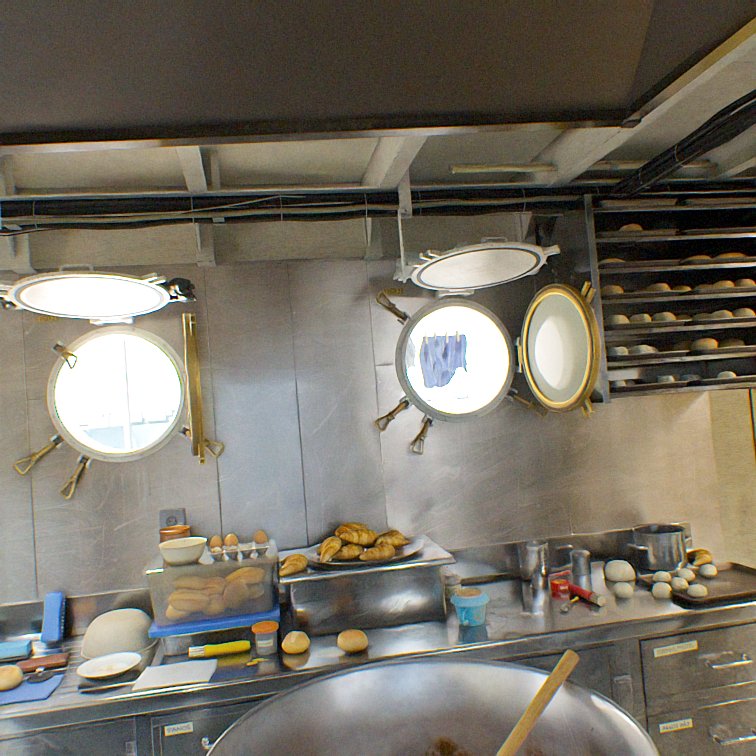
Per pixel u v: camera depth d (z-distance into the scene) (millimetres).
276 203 2099
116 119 895
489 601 2208
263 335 2394
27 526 2220
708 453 2685
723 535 2679
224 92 874
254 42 794
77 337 2282
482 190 2243
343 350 2444
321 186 2465
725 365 2577
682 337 2687
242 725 941
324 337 2434
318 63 846
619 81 979
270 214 2118
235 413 2361
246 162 2203
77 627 2213
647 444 2640
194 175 1910
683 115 2096
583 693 959
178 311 2345
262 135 950
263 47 804
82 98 846
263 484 2366
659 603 2056
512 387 2552
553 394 2311
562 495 2564
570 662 993
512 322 2567
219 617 1990
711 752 1975
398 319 2477
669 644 1970
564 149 2143
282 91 889
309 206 2137
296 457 2391
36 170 2131
